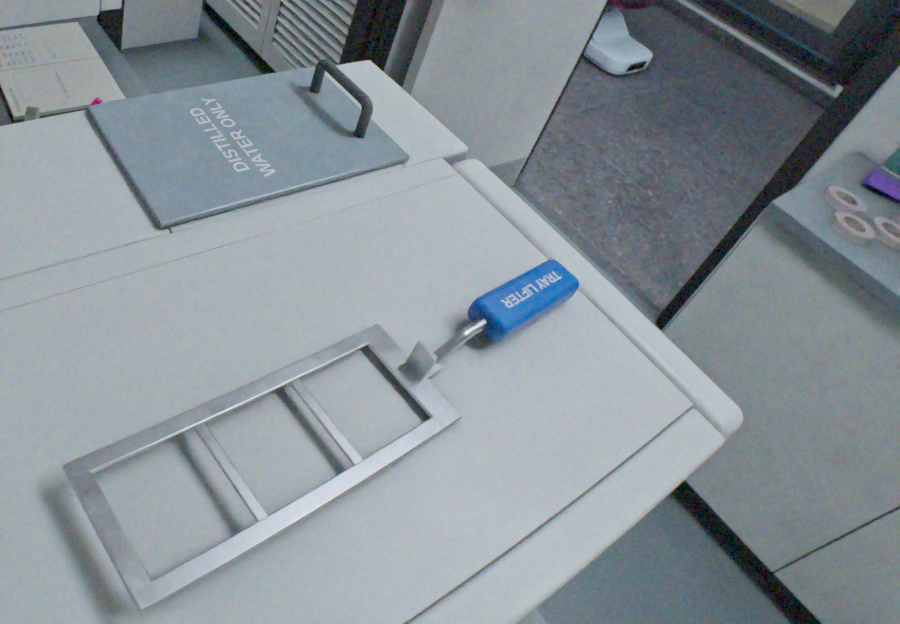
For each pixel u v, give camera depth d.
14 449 0.351
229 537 0.320
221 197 0.516
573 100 3.589
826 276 1.407
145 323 0.428
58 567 0.311
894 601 1.406
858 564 1.453
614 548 1.735
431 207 0.559
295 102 0.627
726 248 2.131
